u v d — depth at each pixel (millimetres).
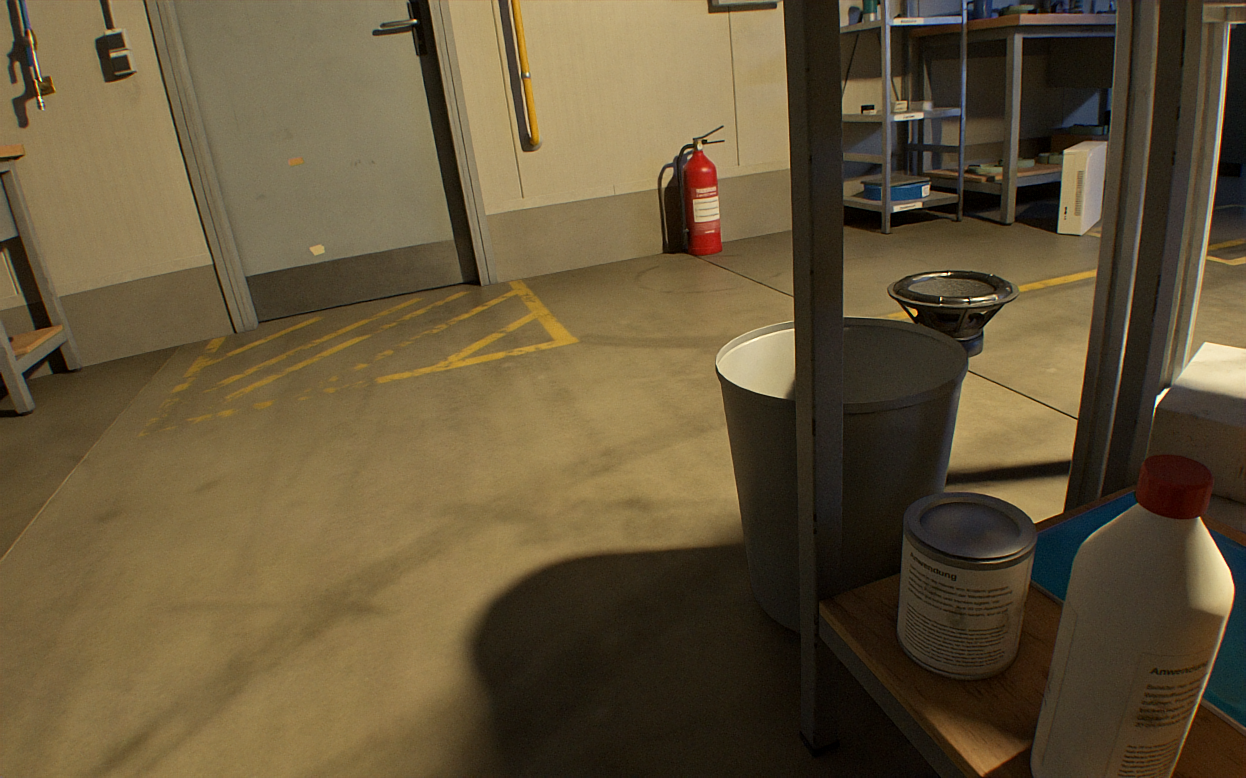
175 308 2668
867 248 2888
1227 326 1723
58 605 1141
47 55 2227
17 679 964
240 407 1965
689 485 1306
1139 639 359
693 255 3127
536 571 1115
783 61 3112
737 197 3266
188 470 1609
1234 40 3574
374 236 2903
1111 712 384
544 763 781
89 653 1016
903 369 967
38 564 1274
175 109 2427
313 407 1898
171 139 2467
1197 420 823
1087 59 3245
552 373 1936
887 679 571
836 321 566
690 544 1136
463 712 862
